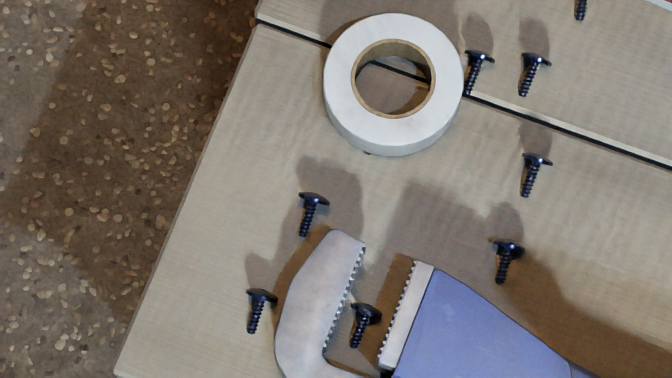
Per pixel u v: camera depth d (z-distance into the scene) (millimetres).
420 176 746
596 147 749
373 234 740
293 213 741
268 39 759
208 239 739
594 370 727
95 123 1520
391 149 735
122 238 1497
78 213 1502
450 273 736
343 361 727
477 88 755
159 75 1530
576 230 741
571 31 762
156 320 730
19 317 1481
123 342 729
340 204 743
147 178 1509
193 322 730
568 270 737
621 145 751
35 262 1492
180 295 733
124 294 1486
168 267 736
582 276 736
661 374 727
